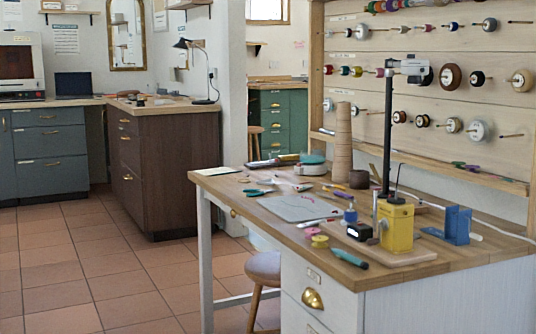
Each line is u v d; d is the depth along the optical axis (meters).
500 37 1.584
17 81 4.509
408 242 1.353
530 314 1.513
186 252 3.554
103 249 3.620
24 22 4.924
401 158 1.919
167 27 4.800
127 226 4.088
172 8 4.183
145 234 3.907
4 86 4.476
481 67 1.657
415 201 1.779
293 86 5.451
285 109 5.499
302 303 1.516
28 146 4.537
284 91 5.460
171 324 2.623
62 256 3.502
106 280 3.131
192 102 3.734
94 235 3.895
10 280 3.141
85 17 5.126
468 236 1.441
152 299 2.888
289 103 5.515
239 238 3.810
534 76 1.493
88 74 5.020
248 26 5.799
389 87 1.838
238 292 2.963
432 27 1.798
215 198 2.204
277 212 1.716
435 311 1.362
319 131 2.454
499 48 1.591
